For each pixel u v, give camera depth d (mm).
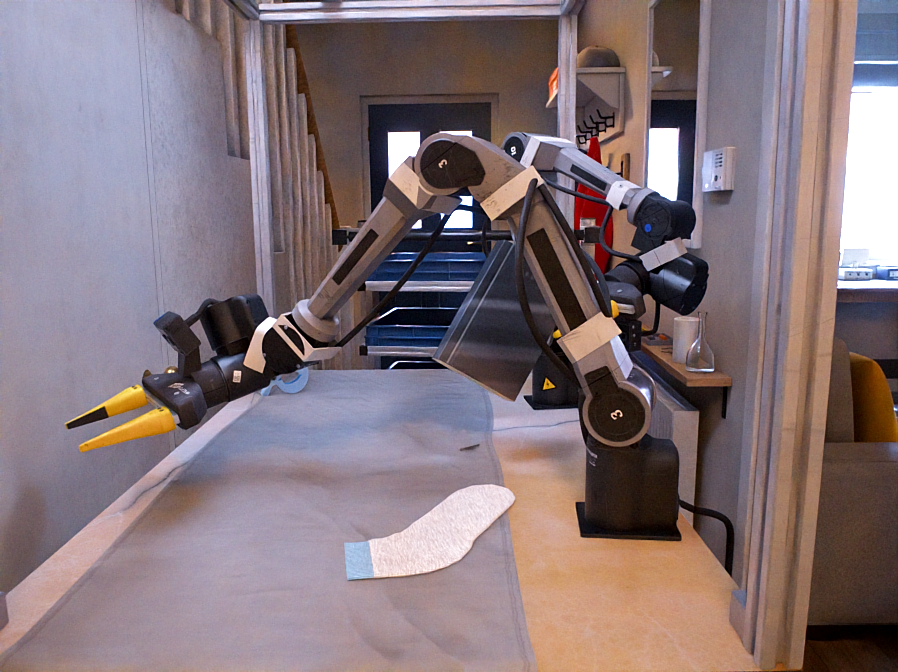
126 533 694
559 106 1308
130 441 1002
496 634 520
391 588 587
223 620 542
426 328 1997
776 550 458
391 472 855
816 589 1819
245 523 716
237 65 1586
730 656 490
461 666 478
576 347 661
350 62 4765
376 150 4918
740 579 1620
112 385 952
